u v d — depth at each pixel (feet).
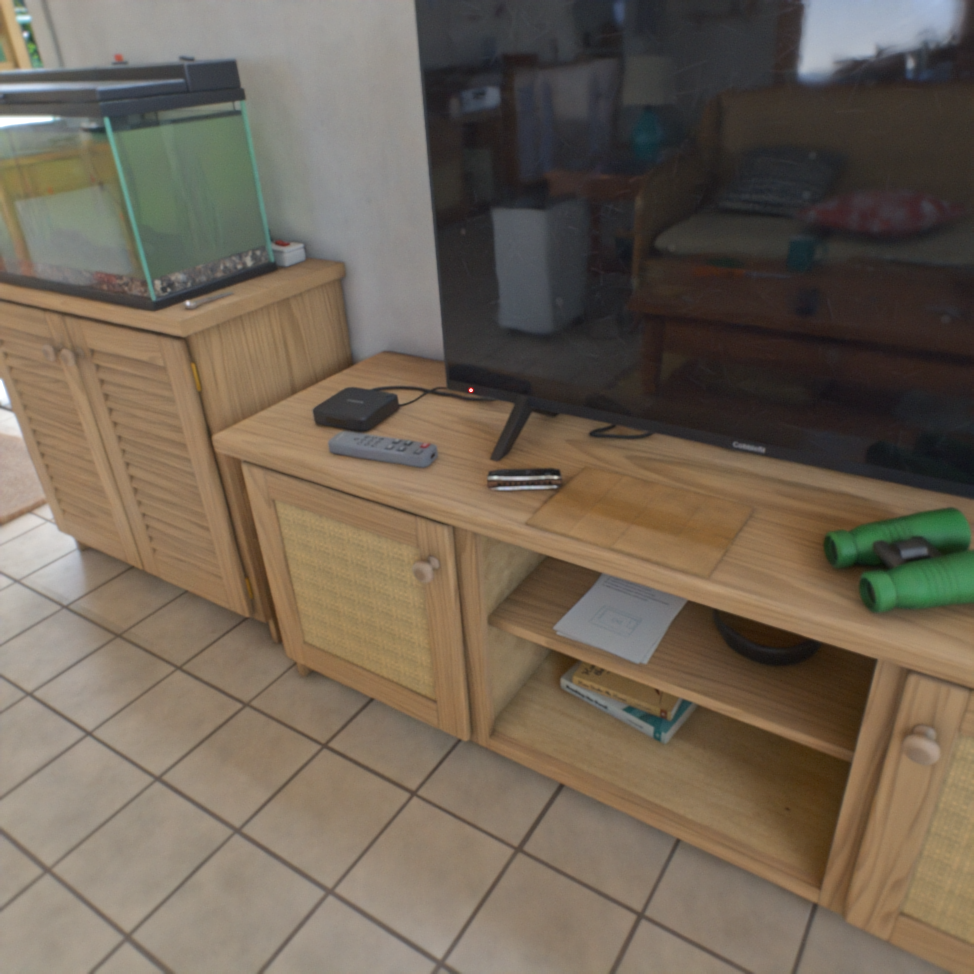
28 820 4.333
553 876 3.880
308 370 5.136
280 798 4.371
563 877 3.873
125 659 5.447
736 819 3.736
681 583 2.947
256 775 4.517
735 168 2.913
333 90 4.596
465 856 4.000
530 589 4.181
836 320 2.953
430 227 4.647
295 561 4.455
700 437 3.481
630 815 4.156
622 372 3.549
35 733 4.891
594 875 3.873
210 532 5.081
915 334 2.828
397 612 4.136
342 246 5.087
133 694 5.144
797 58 2.654
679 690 3.517
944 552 2.860
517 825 4.140
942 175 2.577
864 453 3.115
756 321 3.119
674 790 3.895
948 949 3.080
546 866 3.933
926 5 2.410
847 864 3.257
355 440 3.951
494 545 3.901
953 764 2.739
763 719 3.328
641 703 4.235
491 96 3.311
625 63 2.962
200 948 3.663
